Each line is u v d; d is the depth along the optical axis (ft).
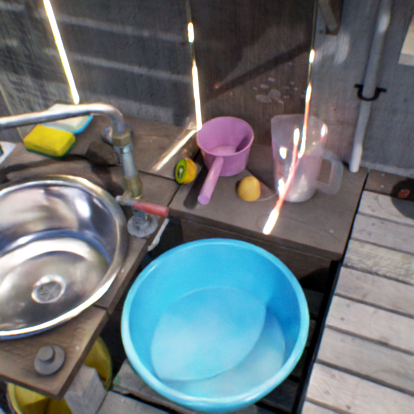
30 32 4.417
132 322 3.442
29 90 4.933
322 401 2.977
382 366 3.079
